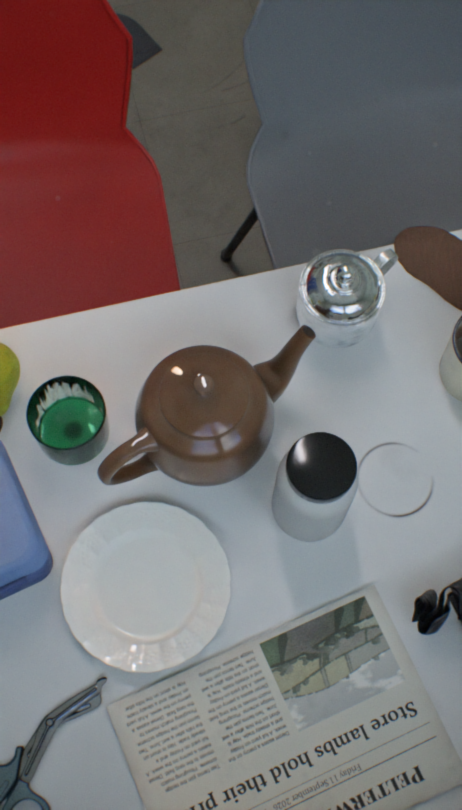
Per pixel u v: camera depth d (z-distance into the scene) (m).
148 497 1.032
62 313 1.410
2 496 0.935
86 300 1.415
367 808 0.927
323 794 0.931
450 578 1.009
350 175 1.500
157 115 2.069
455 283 1.122
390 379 1.083
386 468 1.048
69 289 1.424
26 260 1.443
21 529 0.925
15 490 0.940
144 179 1.466
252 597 0.999
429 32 1.440
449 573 1.011
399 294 1.118
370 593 0.996
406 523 1.028
